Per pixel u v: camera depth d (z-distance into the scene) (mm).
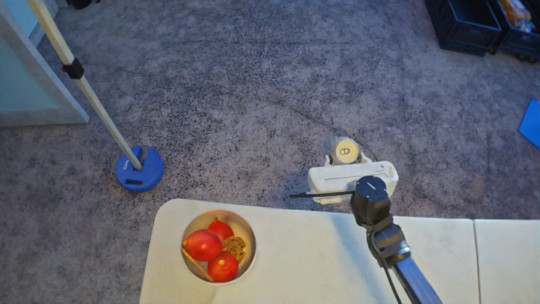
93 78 2003
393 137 1806
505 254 787
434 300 461
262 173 1703
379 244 545
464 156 1753
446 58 2106
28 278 1410
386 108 1896
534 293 728
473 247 801
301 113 1875
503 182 1675
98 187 1656
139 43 2140
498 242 804
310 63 2047
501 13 1939
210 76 1995
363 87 1965
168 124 1836
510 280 752
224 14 2264
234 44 2121
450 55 2122
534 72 2095
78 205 1606
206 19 2241
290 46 2114
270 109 1883
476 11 2166
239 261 772
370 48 2121
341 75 2005
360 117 1864
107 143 1779
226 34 2166
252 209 857
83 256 1483
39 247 1490
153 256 796
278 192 1657
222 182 1679
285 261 796
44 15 749
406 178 1691
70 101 1627
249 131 1817
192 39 2147
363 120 1855
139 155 1704
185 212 851
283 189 1664
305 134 1810
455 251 798
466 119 1872
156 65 2042
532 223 825
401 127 1837
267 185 1673
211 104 1898
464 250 799
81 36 2199
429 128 1837
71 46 2153
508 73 2071
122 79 1993
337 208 1618
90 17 2298
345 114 1872
